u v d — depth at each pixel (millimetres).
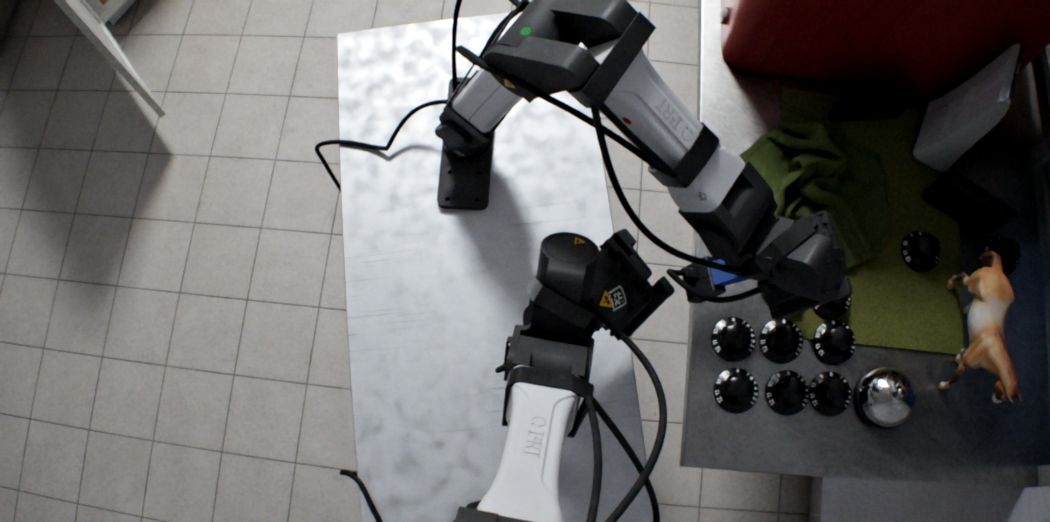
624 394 992
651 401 1900
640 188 2038
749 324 1023
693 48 2141
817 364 1008
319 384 1928
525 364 703
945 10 892
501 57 686
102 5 2038
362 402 997
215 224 2041
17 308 1996
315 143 2092
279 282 1996
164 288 1999
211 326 1971
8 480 1875
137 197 2068
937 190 1017
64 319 1985
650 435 1879
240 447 1891
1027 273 1032
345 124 1096
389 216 1059
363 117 1098
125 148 2108
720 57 1124
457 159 1063
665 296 820
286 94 2133
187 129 2116
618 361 1003
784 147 1074
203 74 2160
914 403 956
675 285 1971
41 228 2054
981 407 986
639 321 855
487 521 543
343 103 1104
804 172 1022
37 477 1877
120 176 2086
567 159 1074
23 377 1946
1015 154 1079
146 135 2116
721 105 1104
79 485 1871
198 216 2048
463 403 994
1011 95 865
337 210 2041
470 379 1001
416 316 1023
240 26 2198
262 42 2180
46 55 2204
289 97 2131
